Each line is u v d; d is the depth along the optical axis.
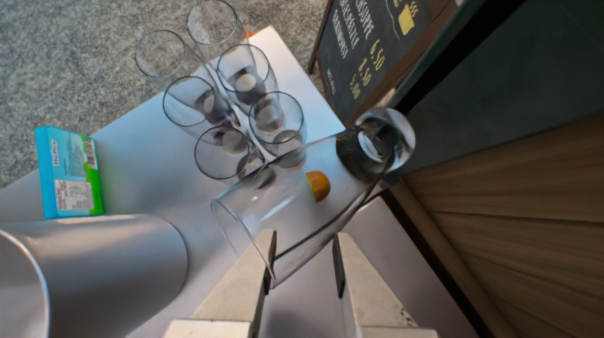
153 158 0.412
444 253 0.437
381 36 0.673
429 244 0.440
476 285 0.427
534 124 0.122
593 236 0.188
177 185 0.403
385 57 0.674
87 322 0.212
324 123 0.408
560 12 0.089
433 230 0.443
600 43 0.085
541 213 0.219
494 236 0.304
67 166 0.359
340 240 0.127
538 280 0.278
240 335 0.076
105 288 0.233
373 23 0.697
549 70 0.103
